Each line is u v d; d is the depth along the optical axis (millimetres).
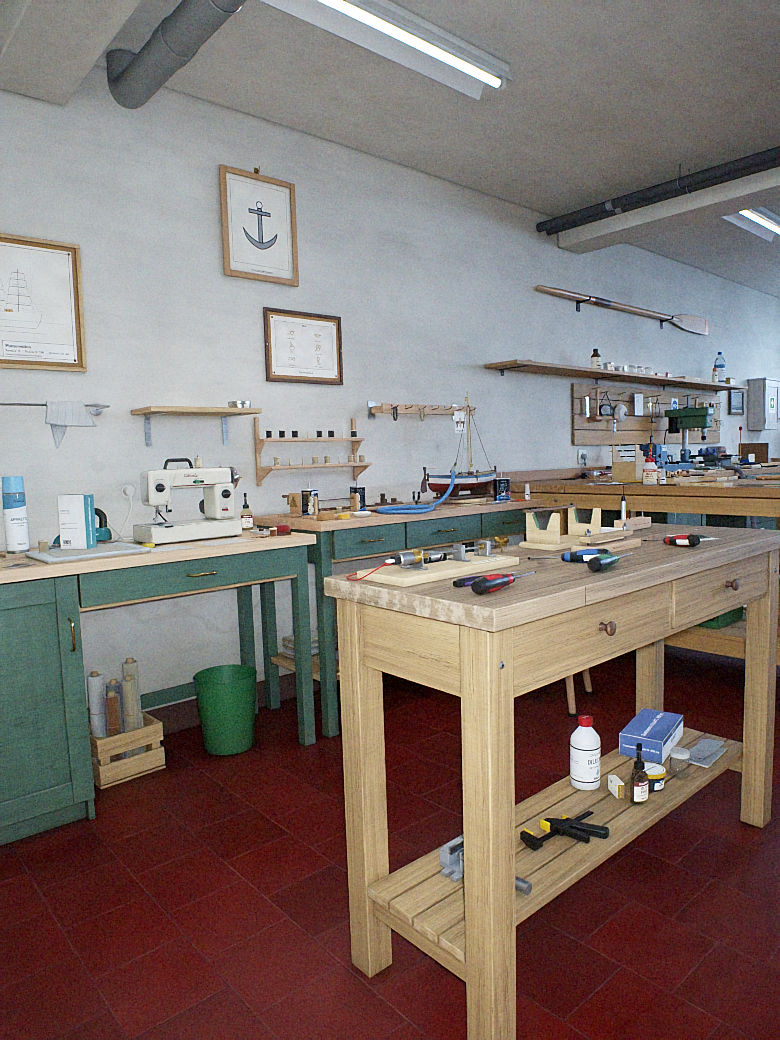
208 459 2675
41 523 2288
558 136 2983
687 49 2325
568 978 1322
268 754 2411
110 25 1841
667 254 4858
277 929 1494
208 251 2630
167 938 1471
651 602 1363
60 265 2276
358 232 3097
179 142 2530
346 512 2699
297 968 1374
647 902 1542
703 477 3409
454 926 1197
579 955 1384
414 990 1307
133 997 1302
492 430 3761
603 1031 1192
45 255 2244
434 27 2164
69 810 1966
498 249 3724
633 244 4604
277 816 1983
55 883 1675
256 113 2703
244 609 2738
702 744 1870
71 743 1917
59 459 2315
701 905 1522
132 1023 1238
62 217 2279
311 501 2587
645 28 2203
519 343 3877
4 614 1796
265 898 1605
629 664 3296
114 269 2402
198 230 2599
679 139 3028
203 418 2653
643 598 1341
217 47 2247
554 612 1090
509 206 3768
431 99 2640
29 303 2220
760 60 2393
